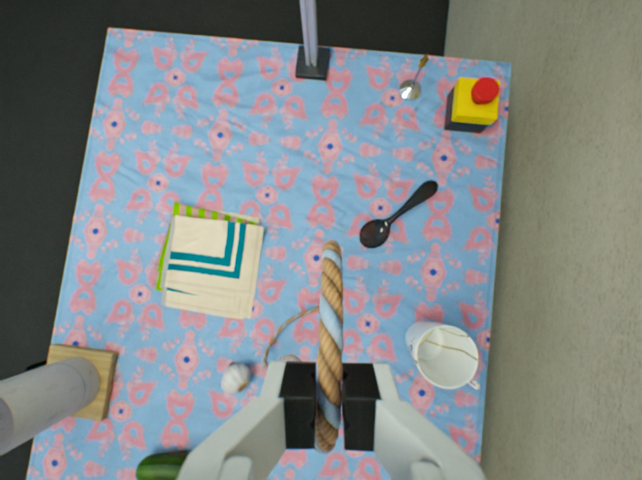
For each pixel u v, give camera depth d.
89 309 0.536
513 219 0.648
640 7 0.416
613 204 0.420
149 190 0.548
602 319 0.415
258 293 0.526
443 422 0.497
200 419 0.513
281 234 0.532
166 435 0.513
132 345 0.528
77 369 0.482
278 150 0.544
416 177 0.530
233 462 0.058
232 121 0.552
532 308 0.555
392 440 0.070
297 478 0.500
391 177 0.532
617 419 0.378
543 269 0.540
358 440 0.079
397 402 0.073
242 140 0.548
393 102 0.542
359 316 0.516
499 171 0.525
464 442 0.494
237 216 0.532
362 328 0.514
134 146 0.556
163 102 0.560
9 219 1.325
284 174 0.540
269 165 0.543
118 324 0.531
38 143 1.347
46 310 1.287
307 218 0.532
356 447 0.079
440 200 0.525
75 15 1.388
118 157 0.555
